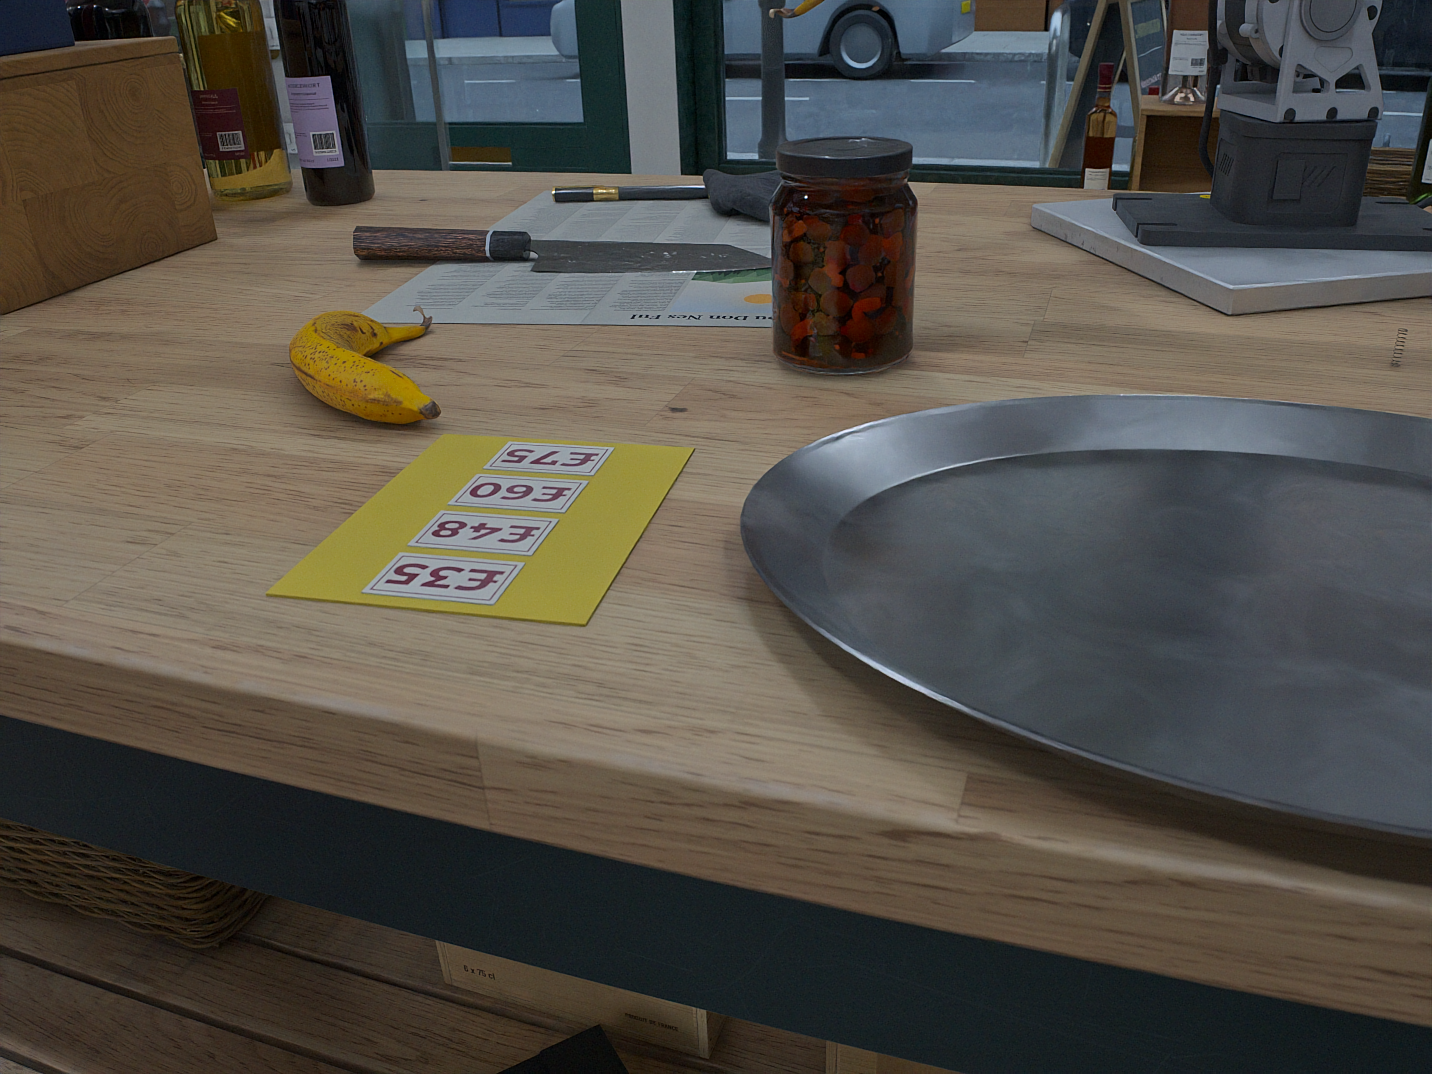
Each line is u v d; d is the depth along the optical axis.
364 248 0.832
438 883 0.466
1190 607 0.371
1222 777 0.296
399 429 0.545
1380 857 0.273
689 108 3.123
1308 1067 0.365
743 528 0.395
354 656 0.369
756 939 0.420
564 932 0.454
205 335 0.698
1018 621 0.367
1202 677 0.336
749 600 0.393
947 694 0.329
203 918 1.084
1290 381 0.564
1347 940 0.268
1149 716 0.320
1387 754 0.301
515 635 0.378
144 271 0.857
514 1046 1.005
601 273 0.789
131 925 1.125
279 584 0.411
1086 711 0.324
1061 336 0.637
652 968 0.446
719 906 0.418
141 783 0.504
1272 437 0.479
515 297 0.742
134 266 0.866
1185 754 0.305
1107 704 0.326
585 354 0.635
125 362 0.657
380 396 0.531
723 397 0.568
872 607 0.378
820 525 0.426
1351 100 0.712
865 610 0.377
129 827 0.524
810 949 0.413
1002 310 0.684
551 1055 0.892
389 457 0.515
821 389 0.573
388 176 1.186
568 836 0.339
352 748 0.353
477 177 1.157
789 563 0.389
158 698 0.374
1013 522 0.429
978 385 0.571
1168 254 0.723
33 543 0.450
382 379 0.533
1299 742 0.307
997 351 0.617
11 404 0.600
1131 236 0.768
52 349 0.687
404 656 0.368
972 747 0.318
